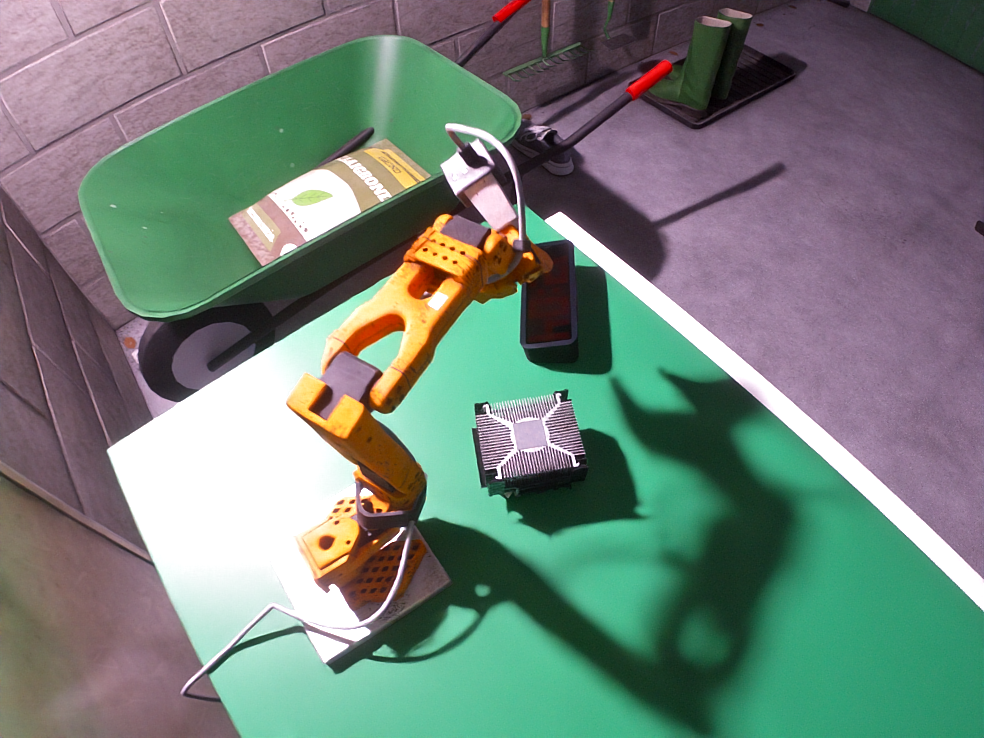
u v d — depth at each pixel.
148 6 1.115
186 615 0.528
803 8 2.696
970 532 1.224
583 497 0.588
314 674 0.501
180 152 1.256
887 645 0.492
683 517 0.573
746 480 0.592
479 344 0.694
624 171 1.934
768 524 0.565
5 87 1.017
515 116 1.175
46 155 1.177
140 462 0.619
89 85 1.143
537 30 1.890
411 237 1.293
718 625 0.514
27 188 1.192
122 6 1.076
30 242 1.172
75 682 0.447
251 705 0.485
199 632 0.520
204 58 1.283
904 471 1.321
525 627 0.521
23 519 0.536
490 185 0.477
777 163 1.959
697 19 1.847
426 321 0.385
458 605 0.534
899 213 1.822
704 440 0.618
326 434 0.371
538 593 0.538
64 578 0.548
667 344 0.687
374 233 1.139
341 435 0.343
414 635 0.519
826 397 1.442
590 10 1.968
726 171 1.932
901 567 0.531
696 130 2.063
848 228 1.779
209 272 1.141
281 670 0.502
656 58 2.355
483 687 0.493
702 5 2.329
